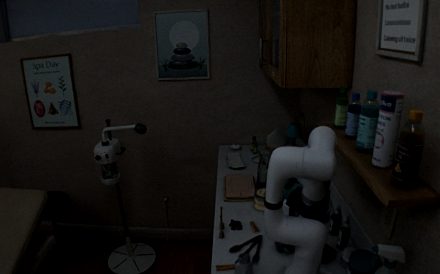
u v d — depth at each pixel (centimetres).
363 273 88.3
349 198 117.8
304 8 106.0
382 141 73.7
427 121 66.7
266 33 152.1
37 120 217.8
